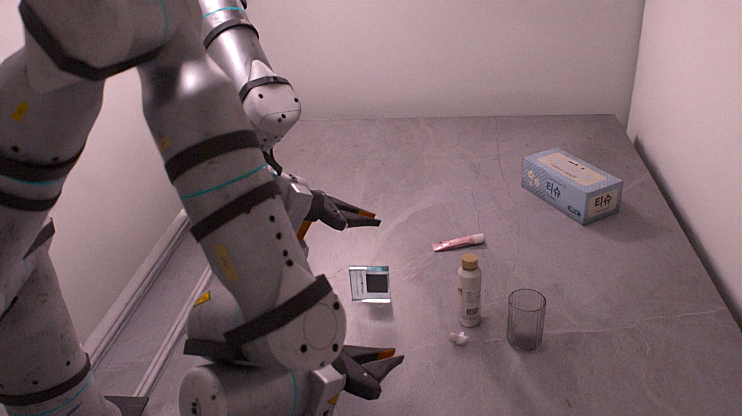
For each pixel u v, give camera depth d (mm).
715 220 1472
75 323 1720
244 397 774
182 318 1284
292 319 693
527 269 1379
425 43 2149
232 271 695
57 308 889
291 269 710
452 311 1274
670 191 1778
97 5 565
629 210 1561
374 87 2247
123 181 1972
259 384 795
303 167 1888
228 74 1076
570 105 2203
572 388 1079
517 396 1072
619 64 2115
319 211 1210
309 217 1209
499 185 1714
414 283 1362
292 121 1070
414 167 1840
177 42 674
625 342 1166
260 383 797
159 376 1161
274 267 700
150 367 1161
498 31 2103
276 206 712
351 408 1073
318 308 722
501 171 1783
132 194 2027
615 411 1031
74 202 1717
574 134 1965
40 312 867
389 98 2262
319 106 2306
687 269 1342
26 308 859
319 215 1214
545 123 2052
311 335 710
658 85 1880
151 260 1512
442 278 1371
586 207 1492
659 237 1452
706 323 1196
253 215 687
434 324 1243
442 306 1289
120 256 1953
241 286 698
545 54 2125
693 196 1607
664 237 1450
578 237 1473
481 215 1586
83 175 1759
